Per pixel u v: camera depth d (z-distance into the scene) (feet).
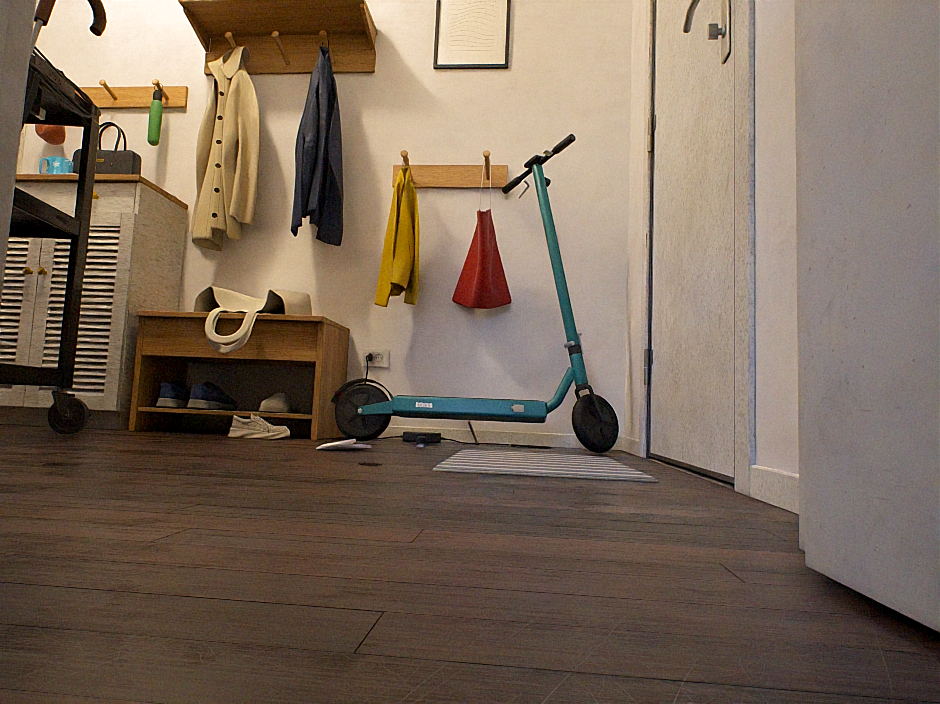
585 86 9.201
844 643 1.233
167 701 0.874
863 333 1.529
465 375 8.941
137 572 1.515
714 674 1.051
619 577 1.671
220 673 0.972
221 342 7.768
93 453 4.632
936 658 1.172
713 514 2.904
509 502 3.004
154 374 8.491
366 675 0.988
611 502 3.166
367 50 9.525
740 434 3.846
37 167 9.941
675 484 4.225
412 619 1.261
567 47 9.289
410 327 9.090
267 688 0.928
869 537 1.473
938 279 1.269
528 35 9.367
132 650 1.045
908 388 1.351
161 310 9.003
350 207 9.365
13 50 2.587
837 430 1.632
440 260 9.148
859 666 1.115
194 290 9.472
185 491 2.899
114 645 1.063
